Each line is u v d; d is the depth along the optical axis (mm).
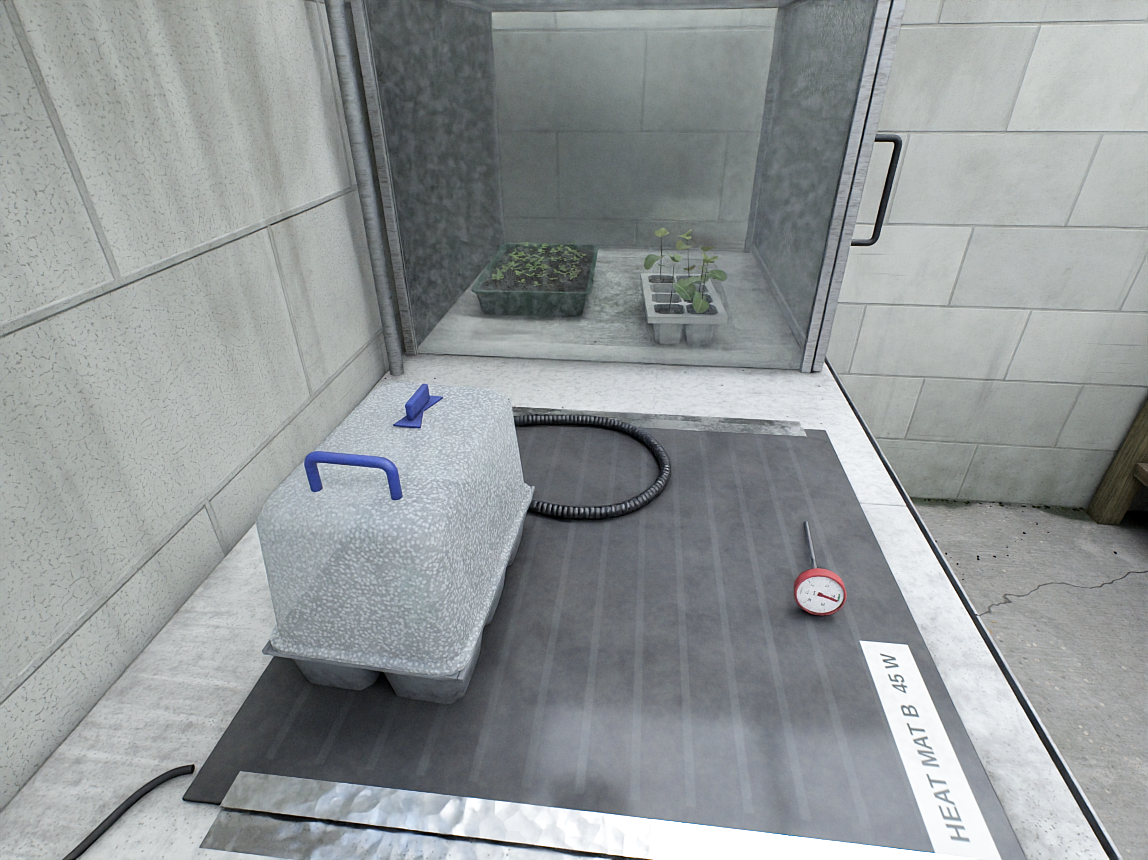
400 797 422
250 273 670
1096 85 1456
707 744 454
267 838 404
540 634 542
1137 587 1732
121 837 406
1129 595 1706
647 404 916
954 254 1682
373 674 492
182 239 570
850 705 481
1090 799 1236
